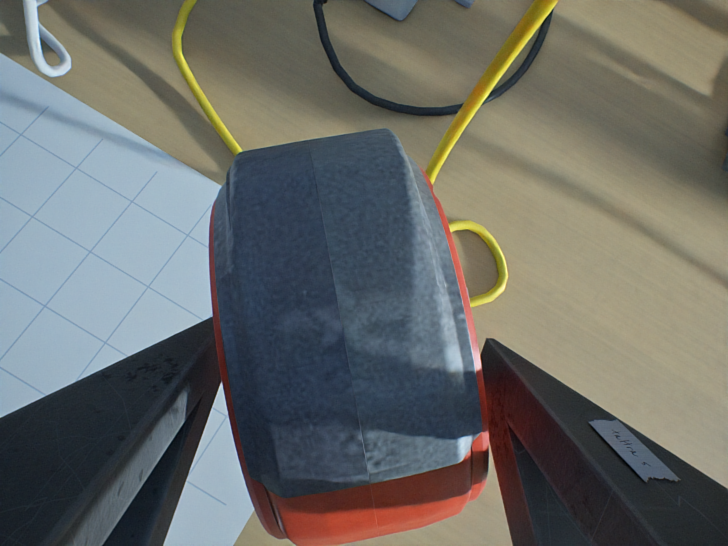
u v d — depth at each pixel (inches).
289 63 10.27
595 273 10.03
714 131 11.52
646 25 12.10
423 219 3.78
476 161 10.32
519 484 3.91
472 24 11.28
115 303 8.44
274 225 3.70
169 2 10.22
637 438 3.37
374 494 3.92
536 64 11.25
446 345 3.65
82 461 2.55
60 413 2.85
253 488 3.86
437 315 3.65
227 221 3.88
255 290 3.61
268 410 3.56
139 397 3.11
